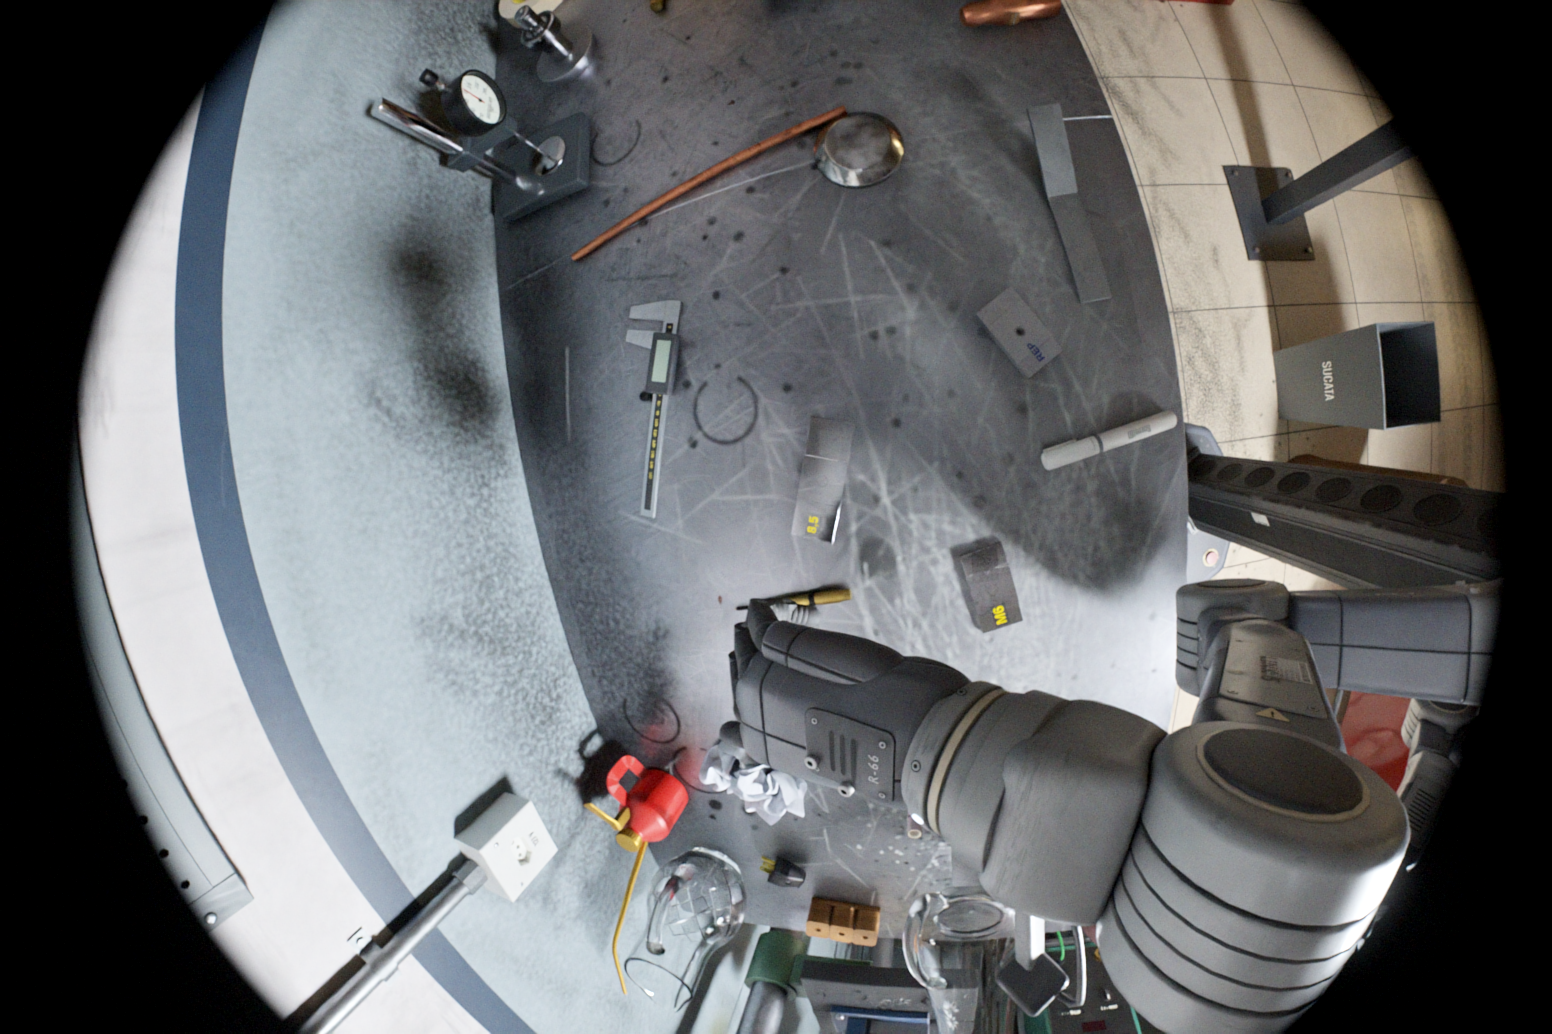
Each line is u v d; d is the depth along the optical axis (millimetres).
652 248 386
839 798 445
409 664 302
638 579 454
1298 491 462
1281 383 861
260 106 151
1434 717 214
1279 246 789
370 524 288
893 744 138
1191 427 802
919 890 447
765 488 401
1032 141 285
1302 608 195
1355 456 822
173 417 139
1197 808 60
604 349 418
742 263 369
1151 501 316
